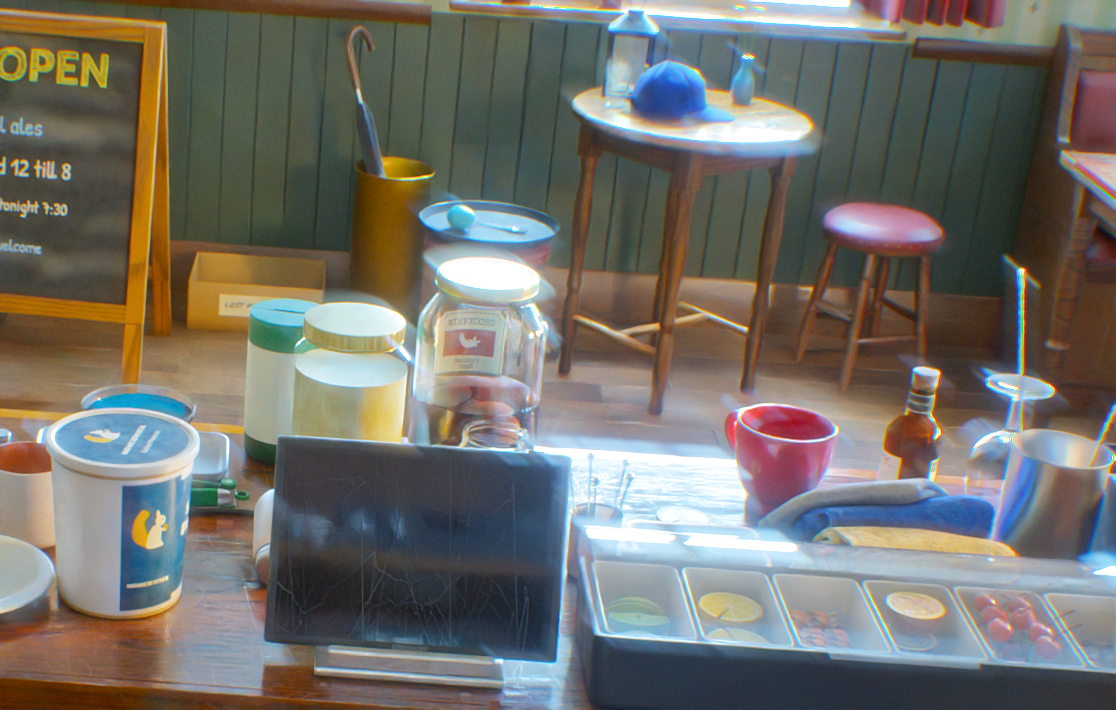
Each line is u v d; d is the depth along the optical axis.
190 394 5.014
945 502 1.836
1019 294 1.834
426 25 5.437
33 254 4.946
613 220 5.641
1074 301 4.911
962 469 4.863
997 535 1.882
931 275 5.670
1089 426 5.193
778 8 5.487
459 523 1.642
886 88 5.457
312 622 1.645
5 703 1.605
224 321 5.455
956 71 5.430
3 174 4.919
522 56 5.461
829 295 5.692
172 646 1.660
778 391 5.295
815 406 5.207
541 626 1.643
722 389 5.283
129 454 1.654
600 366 5.392
